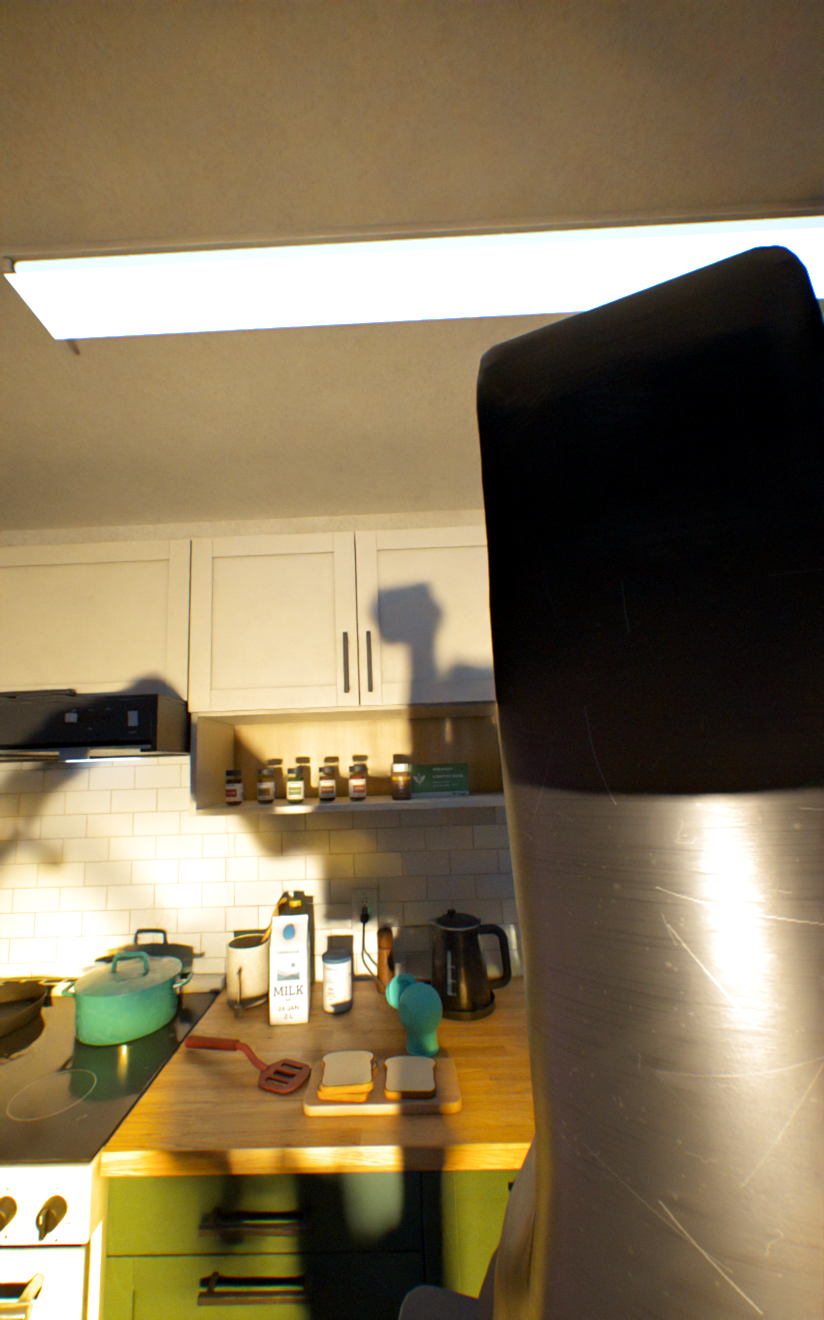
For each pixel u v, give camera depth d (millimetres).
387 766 1518
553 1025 54
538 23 563
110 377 1044
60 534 1676
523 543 60
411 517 1653
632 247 775
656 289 62
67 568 1314
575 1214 51
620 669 52
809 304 52
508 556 61
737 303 54
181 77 596
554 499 60
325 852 1496
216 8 543
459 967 1227
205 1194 828
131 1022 1158
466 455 1355
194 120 636
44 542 1673
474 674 1245
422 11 550
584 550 56
